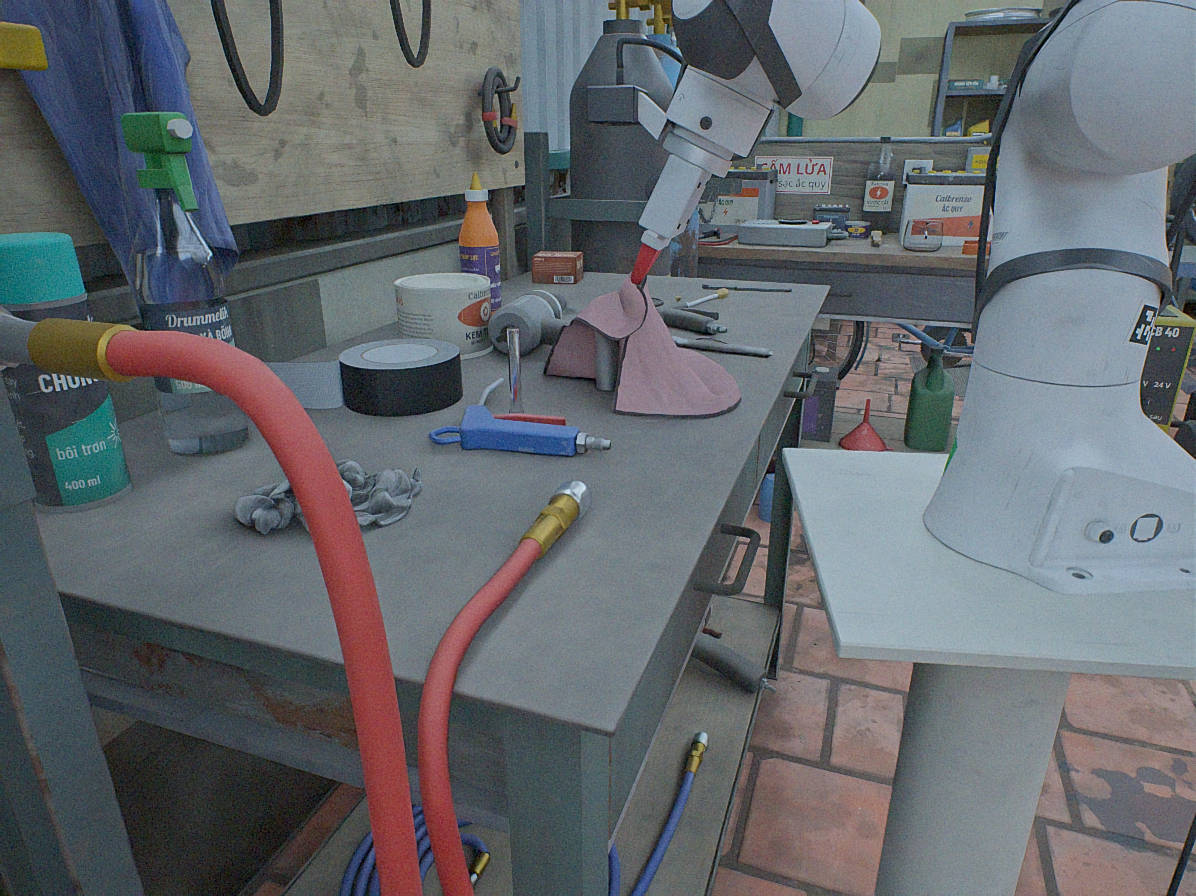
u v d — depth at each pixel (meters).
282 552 0.543
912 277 2.247
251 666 0.495
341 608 0.250
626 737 0.512
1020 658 0.495
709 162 0.746
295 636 0.452
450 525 0.579
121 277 0.994
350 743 0.576
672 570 0.519
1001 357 0.570
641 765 0.578
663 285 1.488
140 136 0.622
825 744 1.558
